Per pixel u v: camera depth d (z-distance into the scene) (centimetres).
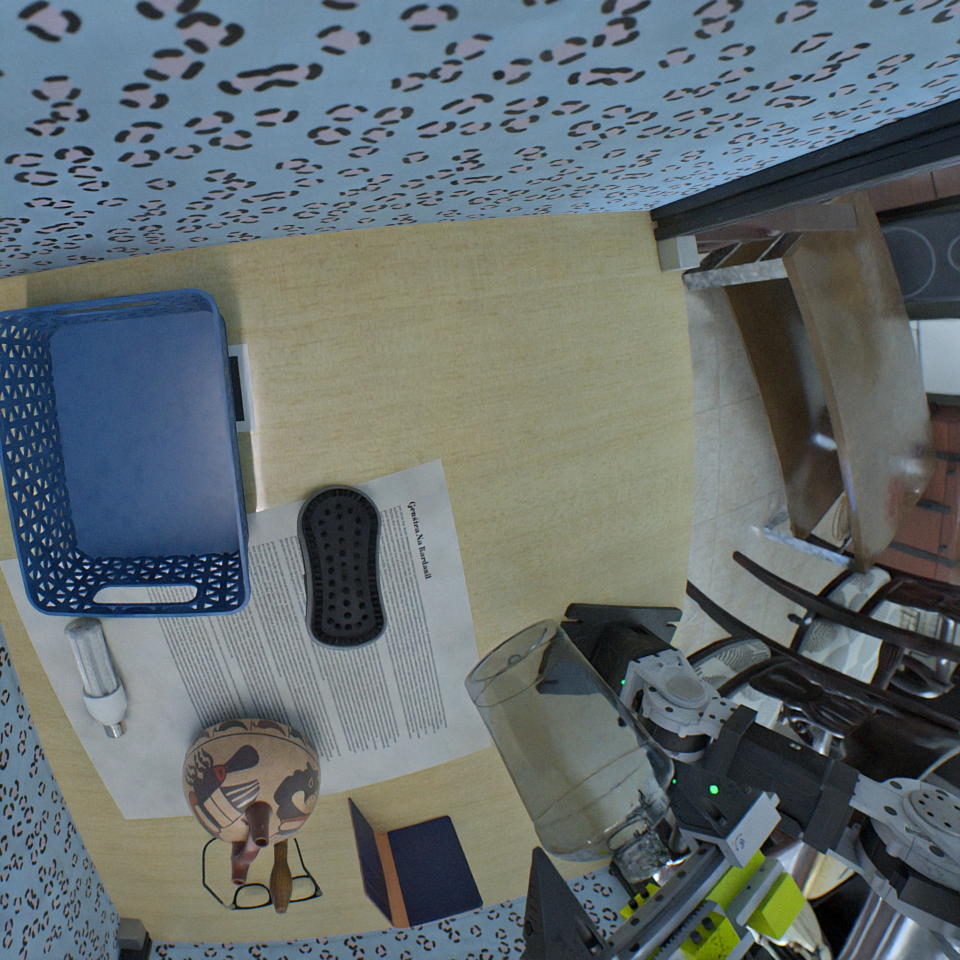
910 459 82.5
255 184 30.4
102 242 39.9
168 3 12.2
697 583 125.0
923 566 87.7
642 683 37.3
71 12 11.8
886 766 34.0
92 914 38.6
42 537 39.4
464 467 46.9
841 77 14.1
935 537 85.1
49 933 30.1
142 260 47.6
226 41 14.6
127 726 45.6
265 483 46.8
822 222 62.3
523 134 24.8
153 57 15.0
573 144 26.4
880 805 12.9
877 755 36.6
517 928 38.8
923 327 101.1
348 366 47.3
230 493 46.1
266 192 32.4
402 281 47.6
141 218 34.6
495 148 27.0
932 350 97.6
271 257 47.6
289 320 47.4
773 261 91.2
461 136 24.9
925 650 51.9
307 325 47.4
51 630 46.1
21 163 21.4
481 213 45.0
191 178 27.8
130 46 14.1
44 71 14.4
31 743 43.5
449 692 45.8
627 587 46.2
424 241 47.7
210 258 47.6
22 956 25.1
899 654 57.9
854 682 55.6
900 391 83.3
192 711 45.8
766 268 94.3
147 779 45.3
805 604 90.7
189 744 45.6
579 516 46.6
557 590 46.3
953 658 45.3
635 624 44.8
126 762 45.4
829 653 77.5
